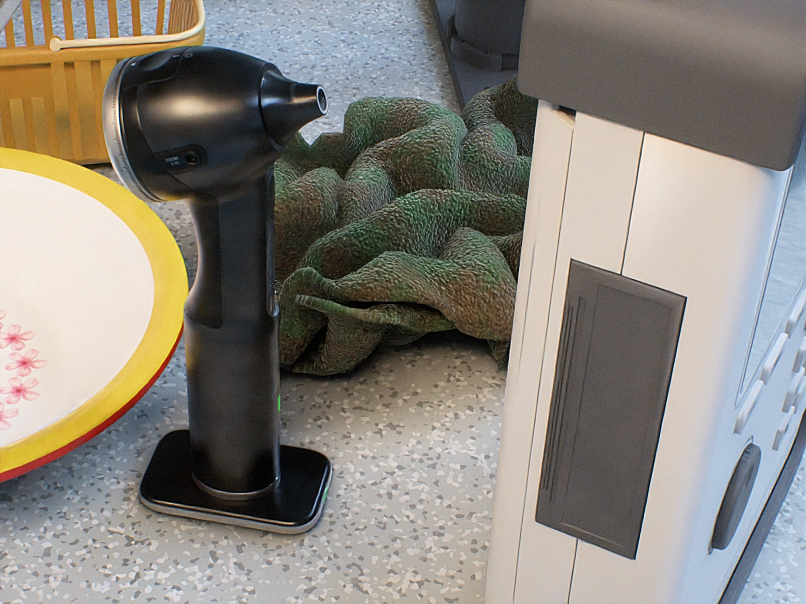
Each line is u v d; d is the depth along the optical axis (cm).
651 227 37.8
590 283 39.5
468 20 84.6
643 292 38.9
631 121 36.3
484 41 84.5
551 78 36.7
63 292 67.7
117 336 63.4
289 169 73.9
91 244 67.5
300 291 63.4
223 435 57.6
